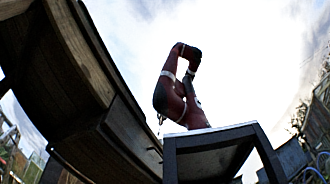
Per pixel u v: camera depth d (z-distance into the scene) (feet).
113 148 1.114
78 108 1.493
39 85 1.272
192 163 1.376
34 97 1.396
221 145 1.004
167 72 2.280
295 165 5.797
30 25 0.628
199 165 1.415
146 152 1.529
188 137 1.068
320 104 6.073
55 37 0.957
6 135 1.309
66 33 0.771
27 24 0.764
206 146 0.998
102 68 1.195
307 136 8.874
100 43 1.322
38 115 1.529
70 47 0.804
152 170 1.504
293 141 7.265
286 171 6.186
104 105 1.096
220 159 1.367
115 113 1.194
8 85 0.821
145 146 1.560
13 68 1.011
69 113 1.553
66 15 0.778
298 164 5.597
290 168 6.041
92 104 1.451
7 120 1.592
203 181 1.699
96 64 1.109
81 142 1.239
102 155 1.358
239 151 1.278
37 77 1.197
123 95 1.377
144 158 1.431
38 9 0.577
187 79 2.845
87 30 0.988
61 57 1.090
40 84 1.264
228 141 0.978
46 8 0.569
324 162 3.463
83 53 0.953
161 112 2.096
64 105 1.471
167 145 1.026
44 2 0.534
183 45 2.700
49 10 0.587
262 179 8.681
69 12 0.818
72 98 1.401
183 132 1.111
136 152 1.318
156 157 1.750
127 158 1.238
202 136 1.053
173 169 0.853
